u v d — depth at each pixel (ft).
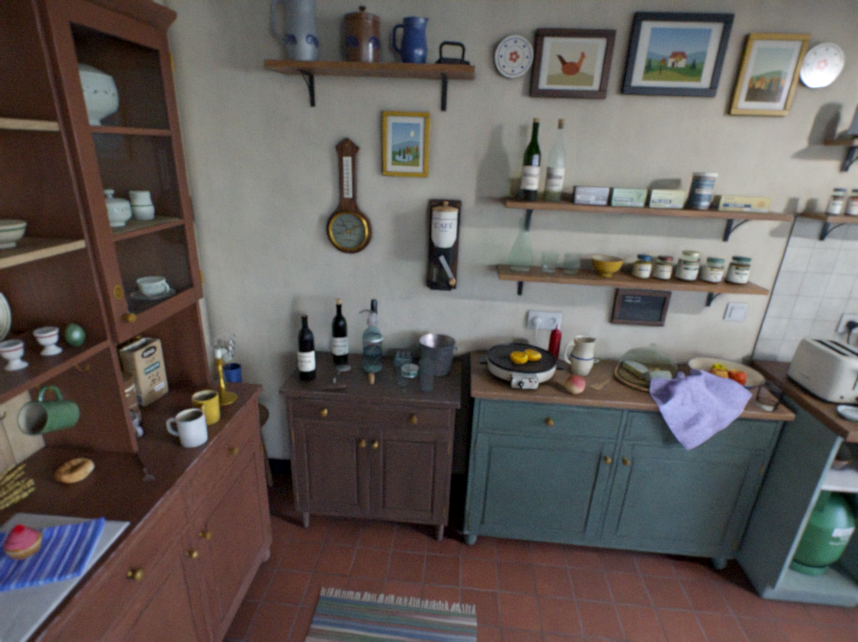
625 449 6.505
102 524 3.788
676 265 6.882
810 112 6.049
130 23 4.165
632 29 5.858
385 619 6.182
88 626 3.429
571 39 5.940
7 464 4.367
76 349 4.018
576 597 6.615
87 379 4.421
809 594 6.618
